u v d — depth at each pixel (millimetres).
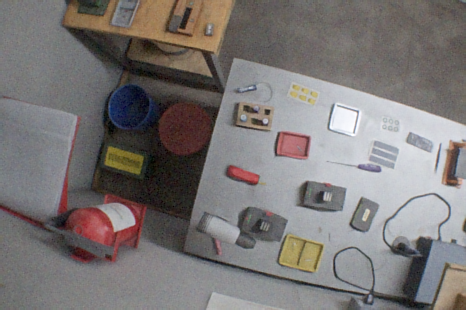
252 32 2243
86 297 682
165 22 1327
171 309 777
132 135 2206
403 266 1271
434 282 1144
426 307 1264
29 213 1039
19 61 1137
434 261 1148
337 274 1271
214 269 1223
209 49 1320
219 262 1337
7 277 604
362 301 1048
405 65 2231
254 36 2241
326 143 1299
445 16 2255
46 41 1274
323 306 1079
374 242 1277
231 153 1297
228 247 1278
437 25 2250
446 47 2240
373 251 1275
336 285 1268
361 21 2249
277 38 2241
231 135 1301
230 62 2232
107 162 2026
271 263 1274
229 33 2243
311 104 1306
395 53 2236
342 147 1298
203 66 2048
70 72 1544
